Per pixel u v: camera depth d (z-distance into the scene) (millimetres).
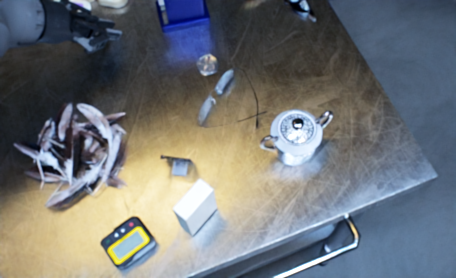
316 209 831
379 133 889
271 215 829
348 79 940
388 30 2084
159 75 957
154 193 852
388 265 1666
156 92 940
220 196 846
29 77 964
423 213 1739
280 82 941
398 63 2012
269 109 917
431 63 2007
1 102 941
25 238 825
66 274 797
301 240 1461
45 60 980
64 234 826
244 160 874
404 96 1945
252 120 908
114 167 858
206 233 819
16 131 913
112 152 870
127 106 929
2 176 875
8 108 935
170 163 876
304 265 809
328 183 851
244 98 929
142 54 979
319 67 953
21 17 767
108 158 866
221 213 833
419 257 1674
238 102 925
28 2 779
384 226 1724
